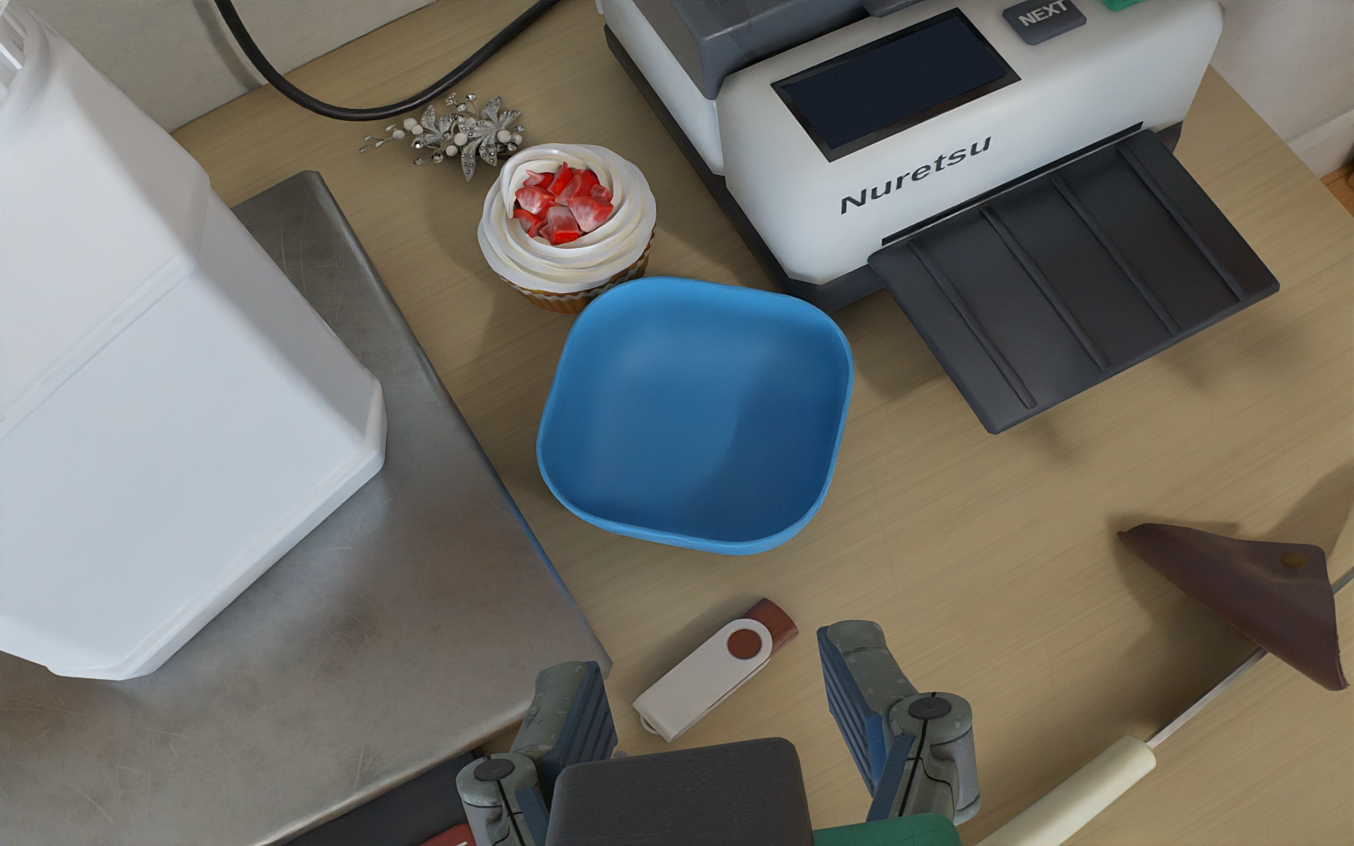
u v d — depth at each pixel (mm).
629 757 170
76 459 320
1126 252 443
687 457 477
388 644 427
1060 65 408
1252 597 393
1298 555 411
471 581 432
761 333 477
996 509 461
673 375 489
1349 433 454
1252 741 417
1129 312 435
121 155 284
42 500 321
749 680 448
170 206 293
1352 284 476
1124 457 462
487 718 414
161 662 429
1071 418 470
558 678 270
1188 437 461
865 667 251
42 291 281
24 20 271
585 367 474
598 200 469
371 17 577
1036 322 437
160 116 566
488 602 429
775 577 461
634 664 455
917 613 450
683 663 442
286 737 419
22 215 275
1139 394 470
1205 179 501
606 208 468
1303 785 409
